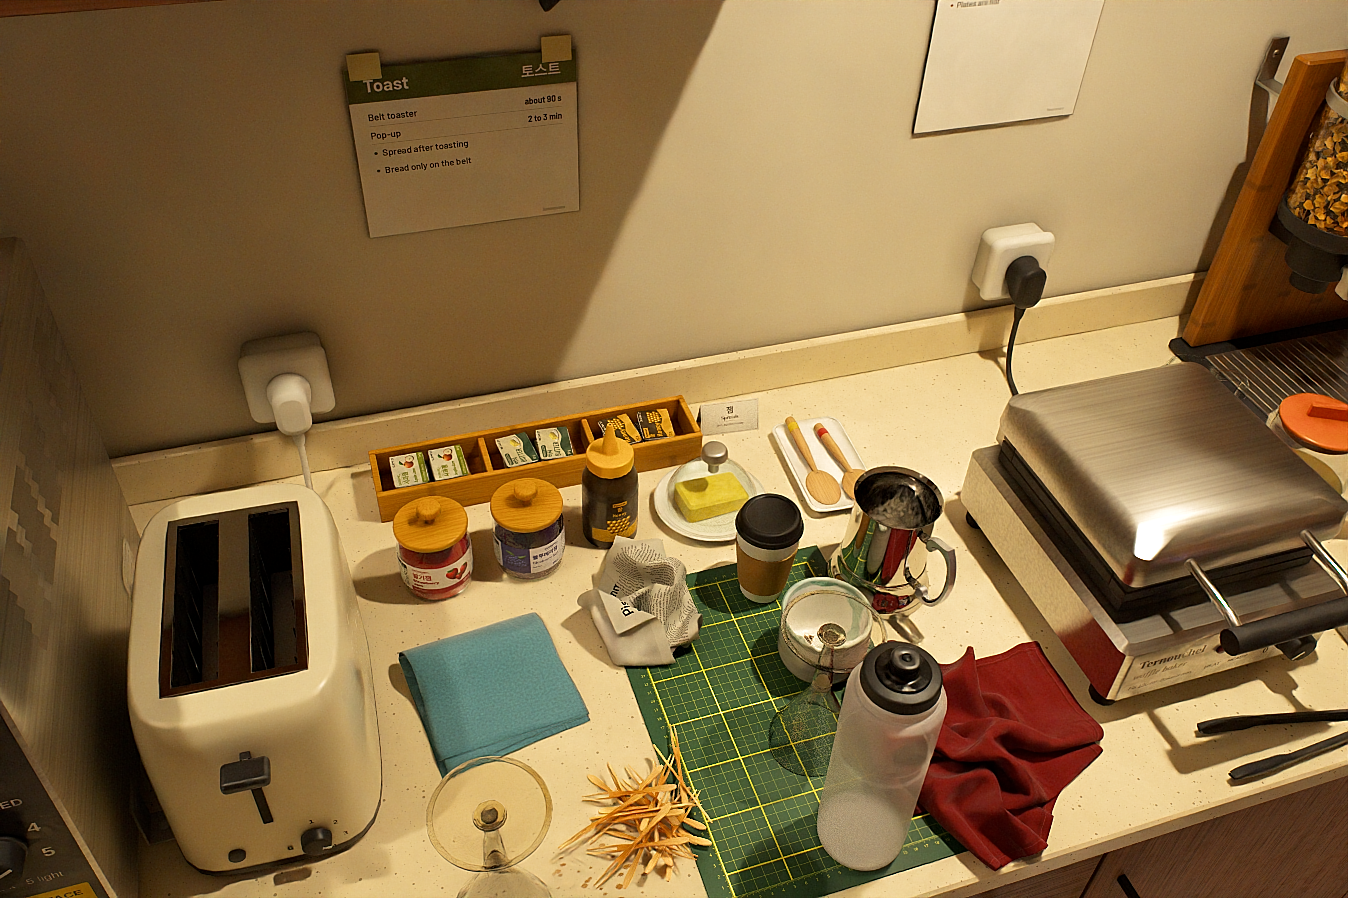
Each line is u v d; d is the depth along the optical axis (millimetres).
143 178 1029
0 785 724
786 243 1305
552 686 1073
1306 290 1361
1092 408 1125
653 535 1233
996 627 1157
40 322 917
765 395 1417
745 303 1343
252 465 1250
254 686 842
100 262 1066
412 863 946
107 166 1012
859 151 1255
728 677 1095
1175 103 1354
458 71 1052
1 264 889
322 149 1063
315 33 995
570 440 1331
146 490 1227
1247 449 1088
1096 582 1070
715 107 1165
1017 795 995
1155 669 1050
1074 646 1093
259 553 984
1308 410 1173
